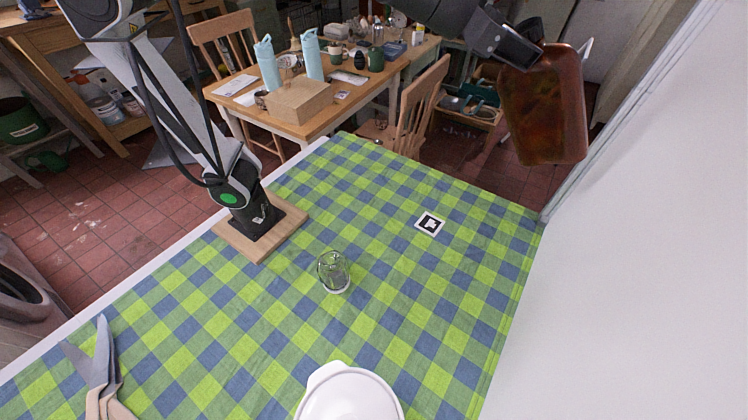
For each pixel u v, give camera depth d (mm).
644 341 162
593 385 186
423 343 442
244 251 536
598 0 2462
